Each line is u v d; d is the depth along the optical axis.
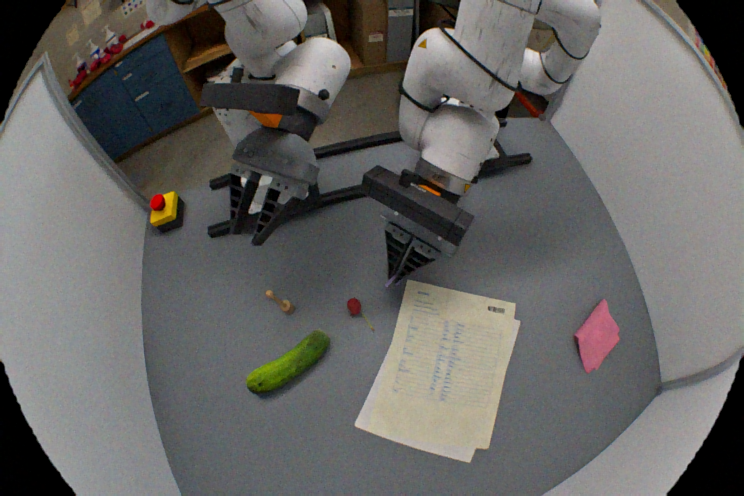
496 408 0.416
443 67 0.255
